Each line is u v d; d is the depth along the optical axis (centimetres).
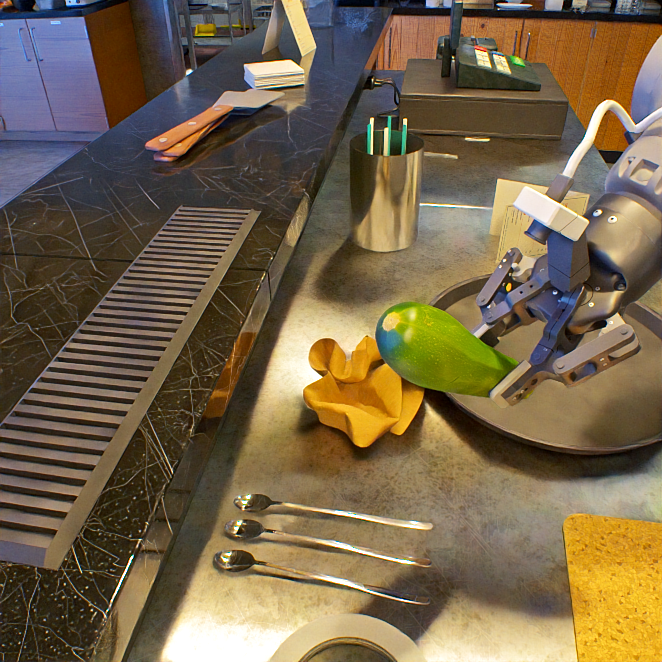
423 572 51.8
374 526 55.8
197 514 57.2
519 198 38.3
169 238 59.9
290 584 51.2
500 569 51.9
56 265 57.6
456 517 56.4
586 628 47.0
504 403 43.2
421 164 92.2
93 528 33.2
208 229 61.3
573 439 63.6
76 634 28.3
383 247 97.7
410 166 90.0
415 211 96.3
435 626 47.9
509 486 59.2
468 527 55.5
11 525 32.8
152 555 34.0
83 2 358.0
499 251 93.6
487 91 141.9
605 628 46.9
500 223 100.8
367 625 47.0
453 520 56.2
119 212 67.0
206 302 51.4
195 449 40.0
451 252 97.8
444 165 129.1
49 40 367.5
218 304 51.5
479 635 47.1
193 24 818.0
